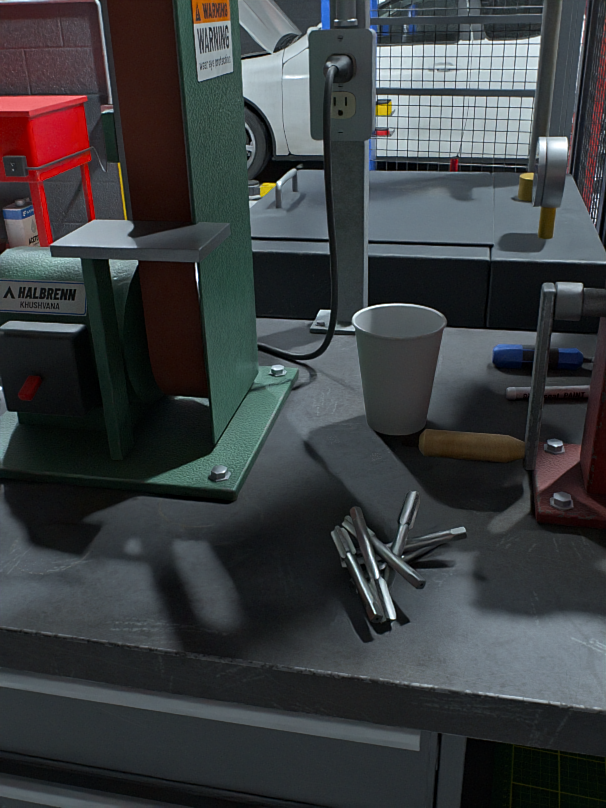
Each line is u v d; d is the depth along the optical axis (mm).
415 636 541
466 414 825
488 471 725
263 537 645
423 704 507
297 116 5778
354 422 816
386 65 5527
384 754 593
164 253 591
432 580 592
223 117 699
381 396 770
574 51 3649
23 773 683
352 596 579
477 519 659
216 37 664
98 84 3708
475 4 5378
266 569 609
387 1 5497
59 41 3657
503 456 684
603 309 612
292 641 540
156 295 702
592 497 662
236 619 560
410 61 5489
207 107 656
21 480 733
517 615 556
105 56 3627
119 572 610
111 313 691
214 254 701
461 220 1352
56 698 642
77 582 601
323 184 1644
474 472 724
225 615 564
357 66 866
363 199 978
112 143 649
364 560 580
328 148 819
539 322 631
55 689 604
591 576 591
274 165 6892
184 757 642
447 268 1193
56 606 577
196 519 670
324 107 811
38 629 556
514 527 648
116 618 564
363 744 593
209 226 643
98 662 553
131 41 610
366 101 880
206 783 651
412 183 1630
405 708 512
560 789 861
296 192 1583
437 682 504
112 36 611
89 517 677
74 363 706
